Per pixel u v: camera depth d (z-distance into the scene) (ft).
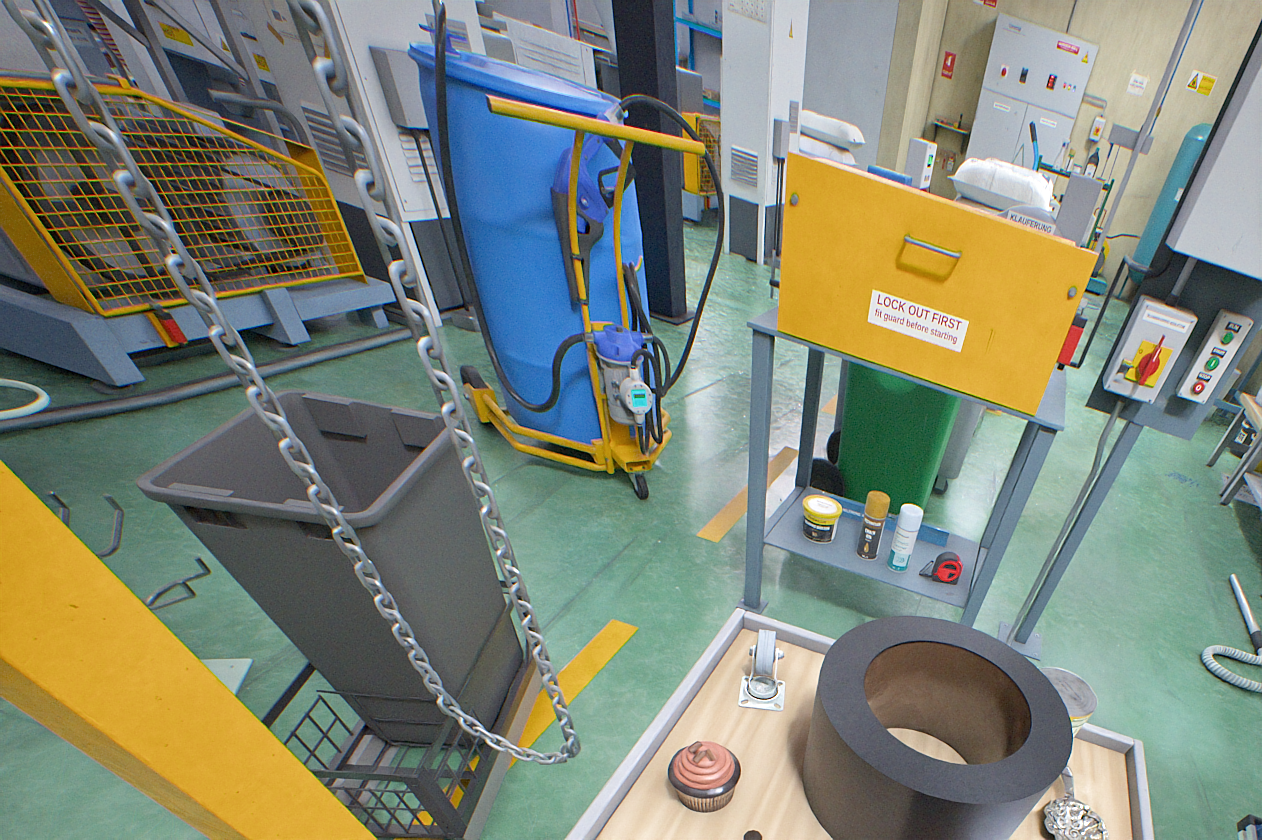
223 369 6.324
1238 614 7.825
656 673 4.788
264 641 4.157
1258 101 2.888
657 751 1.794
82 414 5.244
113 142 0.825
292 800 2.045
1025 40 20.267
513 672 4.120
